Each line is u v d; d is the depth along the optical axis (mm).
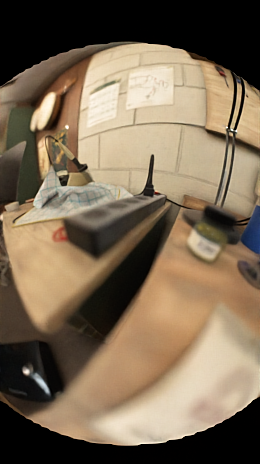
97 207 143
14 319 524
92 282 92
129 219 143
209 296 76
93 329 170
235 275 96
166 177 354
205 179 282
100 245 106
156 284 89
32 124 419
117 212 129
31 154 668
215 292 79
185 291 83
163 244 514
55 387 197
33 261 94
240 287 80
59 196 214
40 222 176
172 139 262
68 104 288
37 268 88
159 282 91
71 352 487
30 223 167
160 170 352
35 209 234
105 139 374
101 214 120
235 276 94
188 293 81
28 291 66
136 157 366
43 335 526
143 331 56
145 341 51
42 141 570
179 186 347
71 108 307
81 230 94
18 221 170
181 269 105
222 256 127
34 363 250
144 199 208
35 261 95
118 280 180
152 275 97
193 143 236
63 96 242
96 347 556
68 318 90
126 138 334
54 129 448
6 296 660
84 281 85
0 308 530
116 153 394
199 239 109
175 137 253
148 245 302
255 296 66
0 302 576
